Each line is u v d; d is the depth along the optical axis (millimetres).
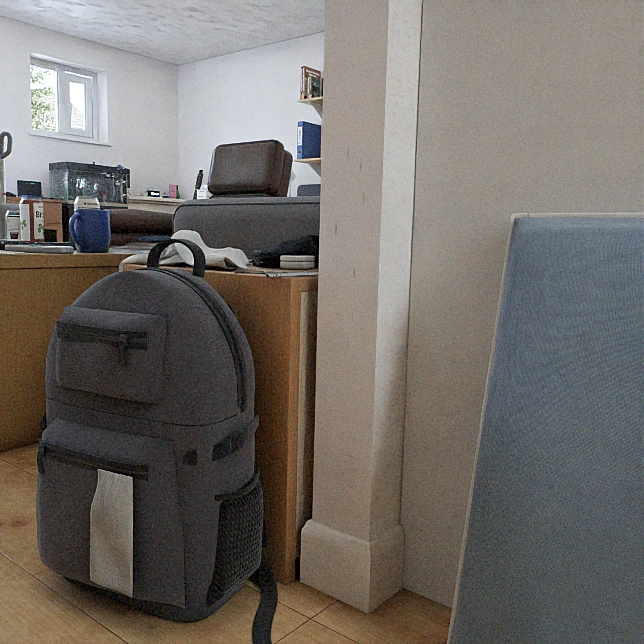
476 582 675
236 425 838
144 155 6527
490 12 778
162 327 786
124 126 6316
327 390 895
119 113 6259
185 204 1702
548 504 620
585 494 601
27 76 5537
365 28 804
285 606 881
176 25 5433
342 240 856
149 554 784
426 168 852
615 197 707
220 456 806
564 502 611
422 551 908
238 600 892
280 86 5863
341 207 852
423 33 838
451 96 820
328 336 885
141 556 785
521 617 630
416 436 898
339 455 891
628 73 688
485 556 666
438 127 835
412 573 922
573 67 723
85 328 813
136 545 784
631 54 685
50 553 851
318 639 810
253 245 1528
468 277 827
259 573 930
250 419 871
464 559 696
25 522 1112
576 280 647
